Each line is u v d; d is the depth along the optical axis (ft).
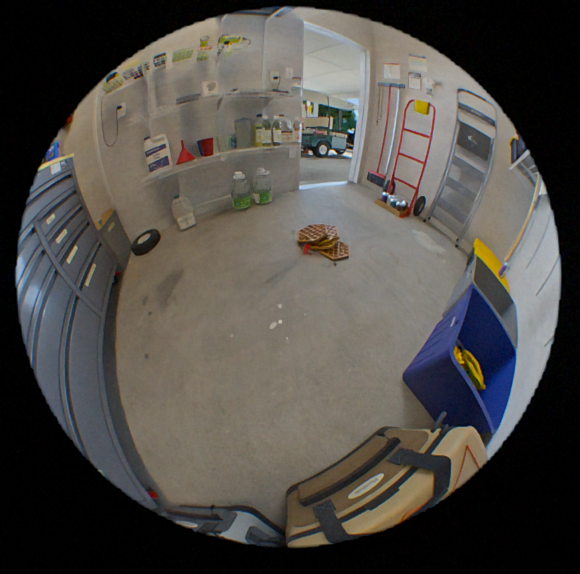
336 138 10.233
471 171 1.912
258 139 2.948
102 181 1.624
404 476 0.237
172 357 1.565
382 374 1.494
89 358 0.772
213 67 1.173
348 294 2.263
